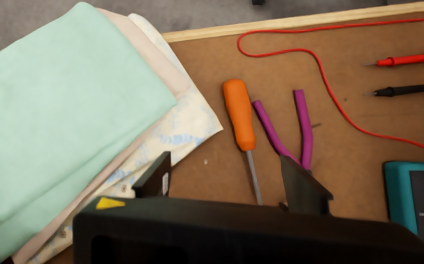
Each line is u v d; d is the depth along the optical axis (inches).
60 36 17.10
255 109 16.29
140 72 15.35
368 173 15.74
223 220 3.66
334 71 16.57
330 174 15.84
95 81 15.90
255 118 16.46
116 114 15.64
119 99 15.74
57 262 16.00
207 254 3.51
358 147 15.95
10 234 15.43
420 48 16.48
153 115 15.05
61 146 15.78
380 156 15.82
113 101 15.84
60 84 16.10
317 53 16.76
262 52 16.95
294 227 3.43
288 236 3.24
